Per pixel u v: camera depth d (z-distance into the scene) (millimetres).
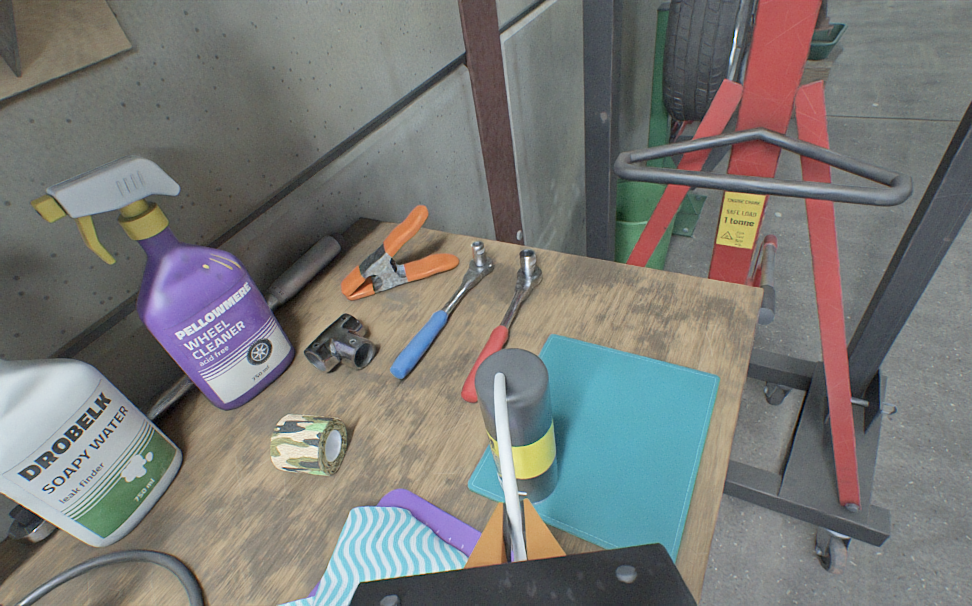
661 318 557
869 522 1023
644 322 557
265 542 440
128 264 534
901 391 1434
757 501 1128
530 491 405
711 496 408
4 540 483
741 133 749
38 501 398
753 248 923
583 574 161
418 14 846
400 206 918
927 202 891
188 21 532
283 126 663
